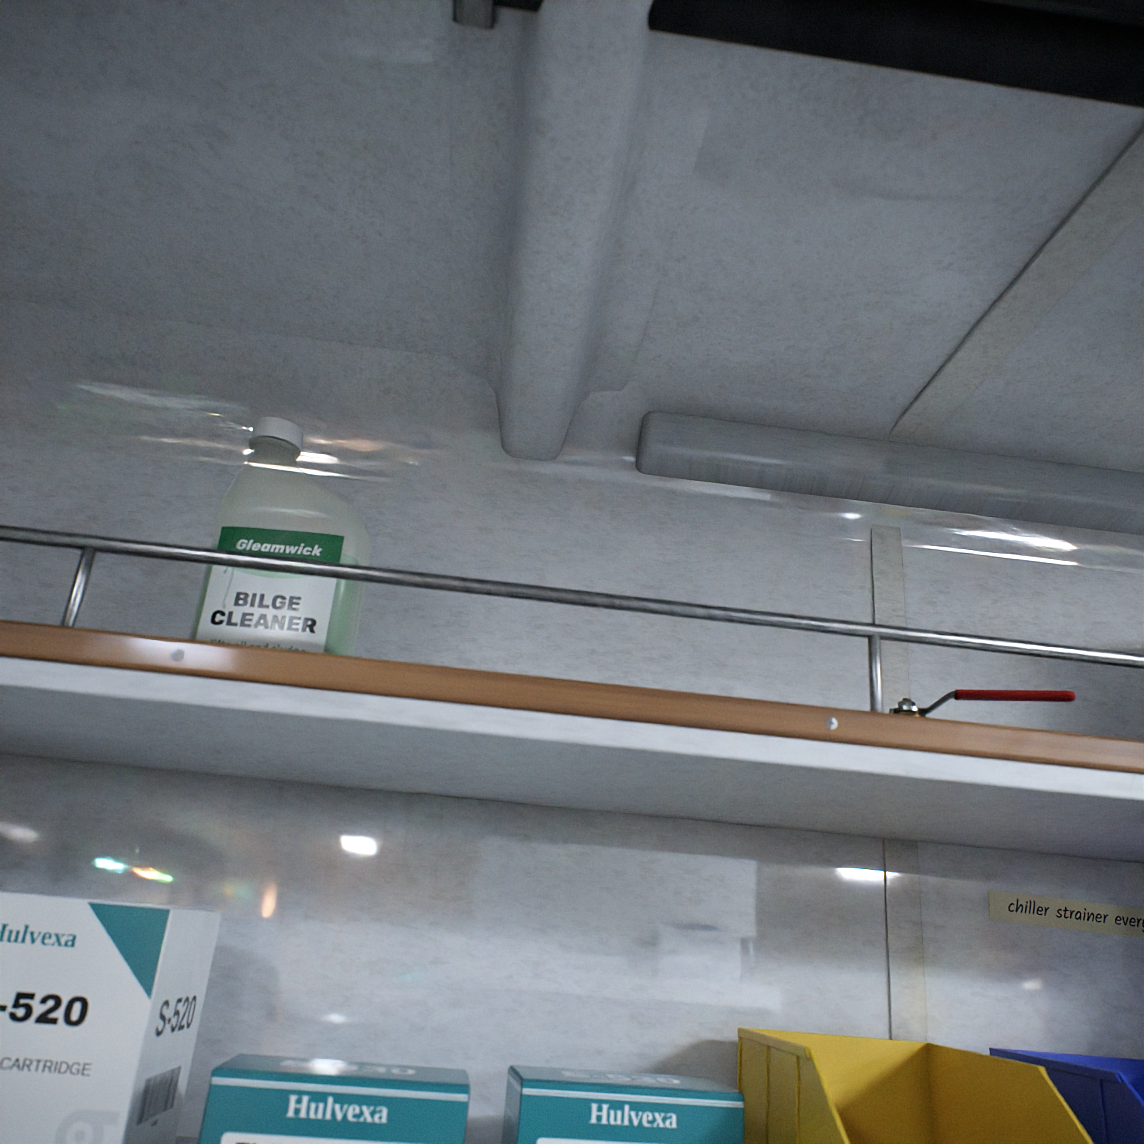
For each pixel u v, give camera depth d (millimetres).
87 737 658
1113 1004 791
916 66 490
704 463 881
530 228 615
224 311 805
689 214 658
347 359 851
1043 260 666
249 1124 512
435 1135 521
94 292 794
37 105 614
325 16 538
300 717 540
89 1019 548
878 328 757
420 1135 521
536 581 868
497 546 876
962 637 601
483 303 762
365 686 545
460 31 537
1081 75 487
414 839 776
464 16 479
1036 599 919
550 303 682
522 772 652
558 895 773
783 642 874
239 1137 509
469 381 867
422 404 883
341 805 779
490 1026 733
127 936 565
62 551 829
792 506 921
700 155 609
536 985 747
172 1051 599
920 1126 716
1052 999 787
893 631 598
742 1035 714
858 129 581
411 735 563
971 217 640
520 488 898
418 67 564
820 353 794
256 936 737
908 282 705
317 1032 718
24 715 600
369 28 543
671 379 847
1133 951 808
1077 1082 638
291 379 870
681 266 708
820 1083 561
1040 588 924
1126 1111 590
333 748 623
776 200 640
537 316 698
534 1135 566
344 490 880
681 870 791
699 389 858
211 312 807
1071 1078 645
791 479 897
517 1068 622
